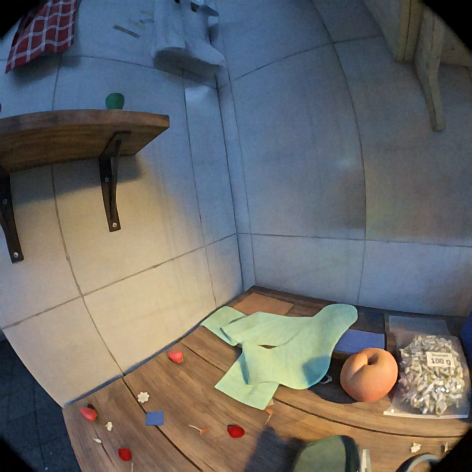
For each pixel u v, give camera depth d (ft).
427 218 0.745
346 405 0.514
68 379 0.635
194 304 1.439
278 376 0.729
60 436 1.115
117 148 0.655
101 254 0.884
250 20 0.969
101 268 0.884
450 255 0.655
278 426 0.513
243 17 0.985
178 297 1.316
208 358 0.978
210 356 0.994
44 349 0.566
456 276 0.628
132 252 1.035
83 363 0.738
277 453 0.390
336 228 1.196
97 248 0.865
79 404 0.539
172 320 1.274
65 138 0.452
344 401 0.538
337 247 1.224
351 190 1.058
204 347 1.075
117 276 0.961
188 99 1.237
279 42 0.949
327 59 0.815
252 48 1.100
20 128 0.255
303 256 1.424
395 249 0.938
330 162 1.096
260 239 1.655
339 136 0.997
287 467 0.321
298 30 0.812
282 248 1.533
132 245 1.034
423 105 0.541
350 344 0.815
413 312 0.885
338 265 1.248
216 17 1.122
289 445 0.414
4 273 0.443
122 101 0.665
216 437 0.492
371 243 1.049
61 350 0.647
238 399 0.678
